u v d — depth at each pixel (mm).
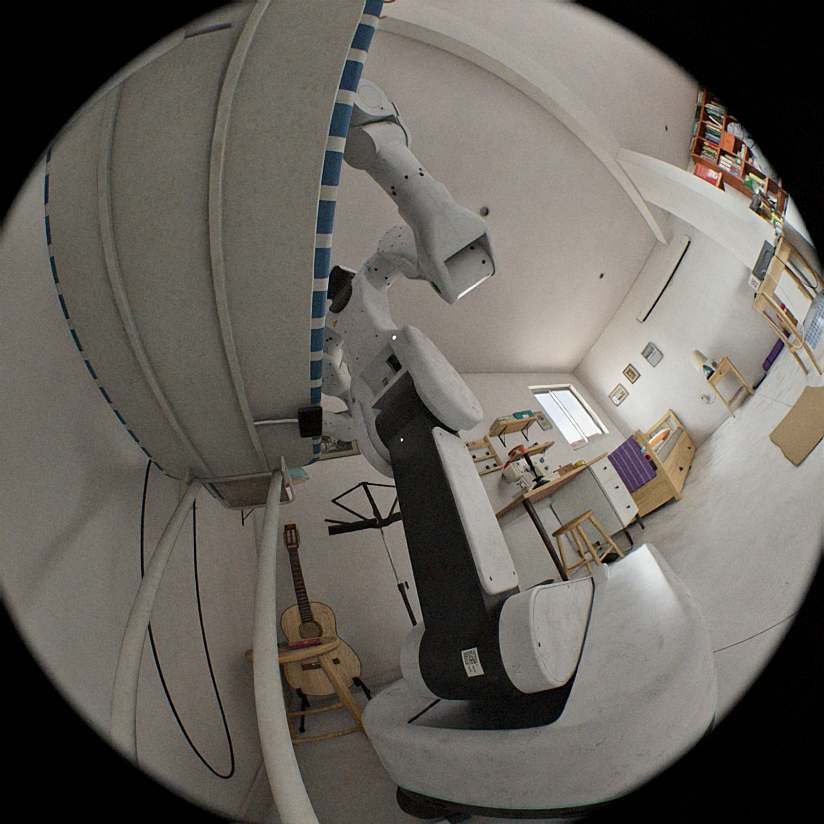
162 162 81
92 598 110
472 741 104
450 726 184
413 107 808
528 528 1792
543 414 2820
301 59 58
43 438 102
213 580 577
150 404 255
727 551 309
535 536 1754
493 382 2995
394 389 525
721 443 1192
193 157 95
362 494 1696
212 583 562
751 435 653
